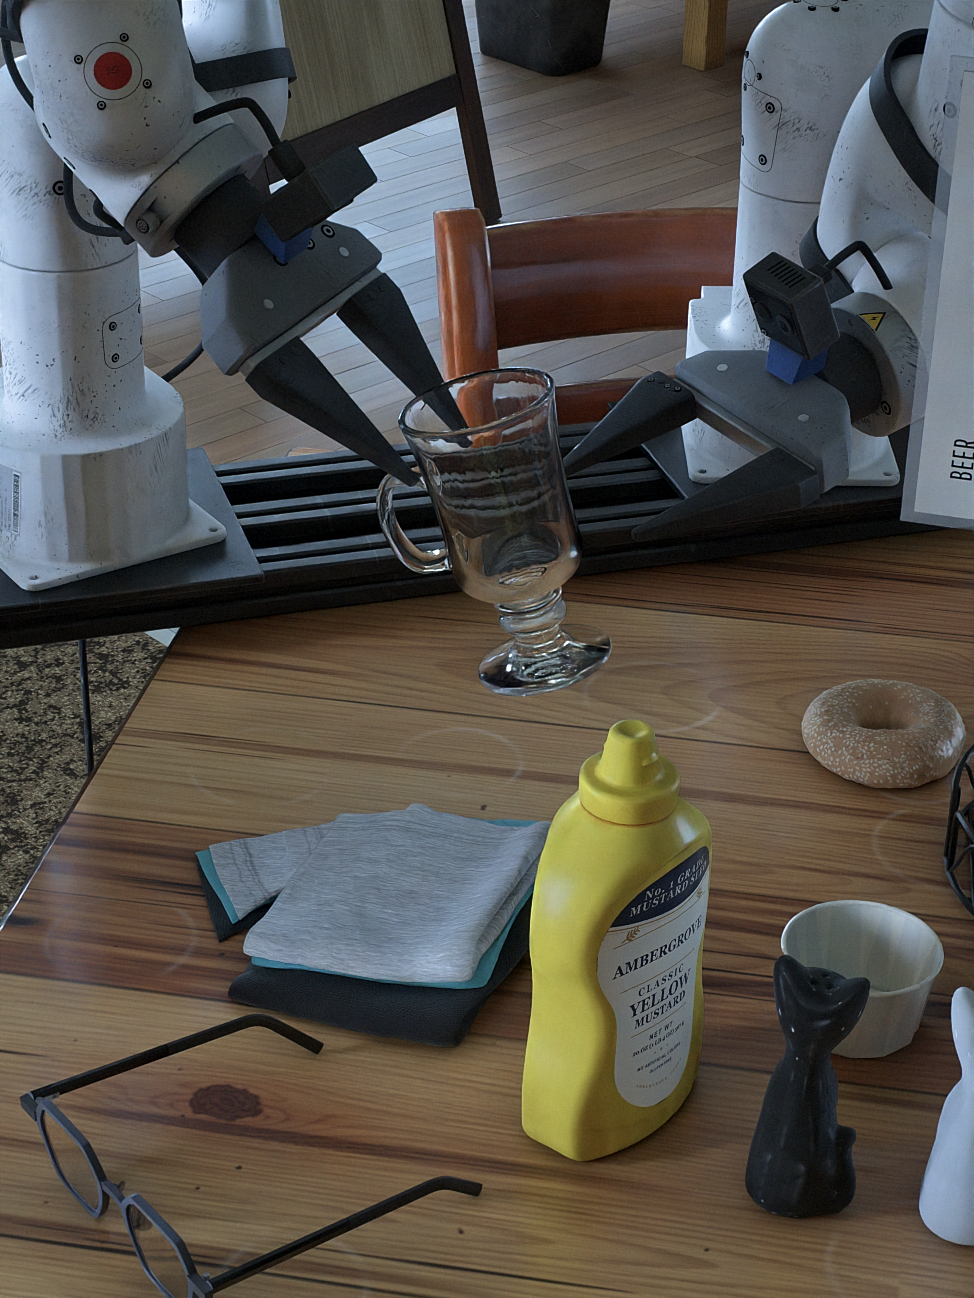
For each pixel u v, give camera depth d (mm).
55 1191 1075
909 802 1346
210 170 1270
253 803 1335
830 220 1415
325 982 1184
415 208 4312
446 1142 1106
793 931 1181
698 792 1351
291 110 3840
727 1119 1122
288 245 1280
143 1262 1031
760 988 1204
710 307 1642
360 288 1333
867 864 1295
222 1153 1097
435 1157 1097
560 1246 1051
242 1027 1132
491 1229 1059
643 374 3722
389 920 1203
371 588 1519
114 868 1281
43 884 1268
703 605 1530
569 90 4890
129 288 1438
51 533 1462
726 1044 1167
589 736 1398
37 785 2741
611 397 1893
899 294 1384
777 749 1390
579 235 1857
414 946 1177
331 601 1515
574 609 1523
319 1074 1144
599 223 1859
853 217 1405
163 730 1396
